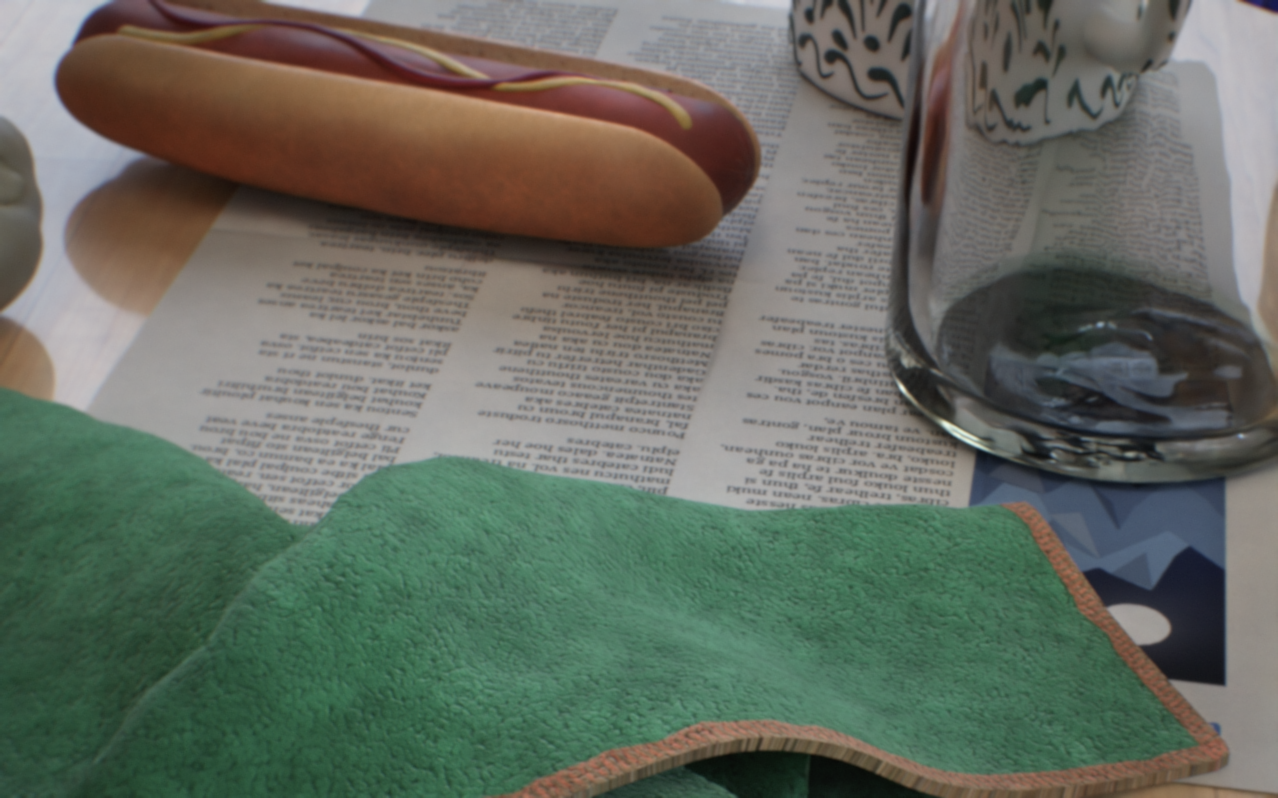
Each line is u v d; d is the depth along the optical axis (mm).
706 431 514
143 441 459
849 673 441
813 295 561
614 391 524
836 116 635
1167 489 507
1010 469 509
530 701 397
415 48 572
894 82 628
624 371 531
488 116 551
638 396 523
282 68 562
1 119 530
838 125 631
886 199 600
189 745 376
